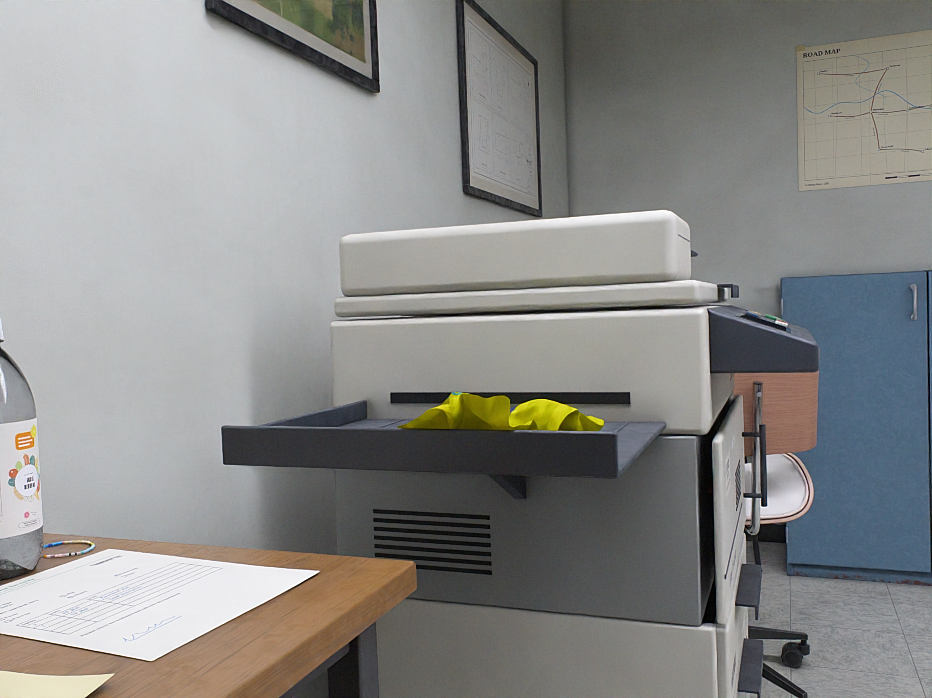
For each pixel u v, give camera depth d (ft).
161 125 4.171
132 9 4.003
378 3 6.441
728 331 3.886
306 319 5.389
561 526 4.124
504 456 2.928
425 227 7.197
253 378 4.844
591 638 4.102
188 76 4.368
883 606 8.808
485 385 4.224
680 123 11.387
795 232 10.950
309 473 5.388
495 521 4.246
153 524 4.066
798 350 3.783
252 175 4.874
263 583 2.587
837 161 10.719
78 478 3.645
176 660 2.036
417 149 7.071
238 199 4.744
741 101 11.096
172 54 4.258
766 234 11.078
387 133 6.542
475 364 4.237
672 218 3.879
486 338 4.208
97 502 3.741
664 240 3.878
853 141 10.641
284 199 5.179
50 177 3.537
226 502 4.592
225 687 1.876
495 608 4.277
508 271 4.154
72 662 2.050
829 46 10.679
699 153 11.321
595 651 4.098
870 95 10.545
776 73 10.925
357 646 2.613
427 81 7.298
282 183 5.162
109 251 3.835
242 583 2.596
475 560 4.295
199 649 2.098
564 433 2.847
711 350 3.919
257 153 4.924
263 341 4.943
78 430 3.649
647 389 3.936
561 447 2.853
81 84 3.704
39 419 3.462
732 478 4.471
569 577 4.124
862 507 9.493
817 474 9.642
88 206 3.726
